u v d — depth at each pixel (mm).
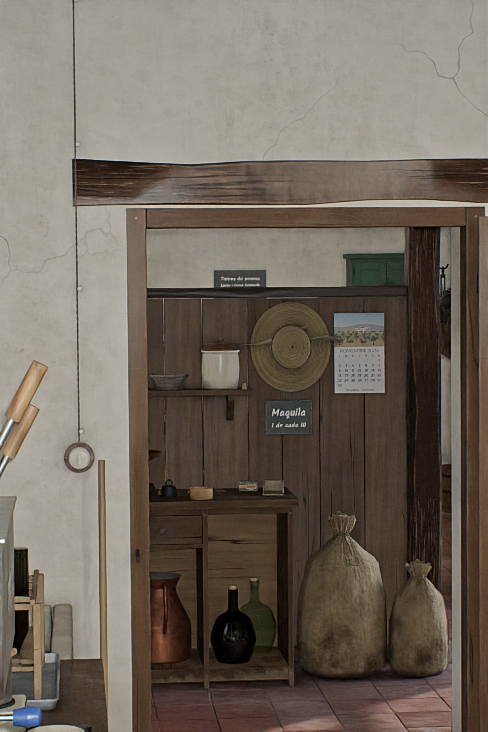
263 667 7977
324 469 8447
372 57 5374
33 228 5298
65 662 4507
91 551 5358
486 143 5419
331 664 8071
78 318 5304
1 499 2489
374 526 8476
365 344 8418
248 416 8427
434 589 8157
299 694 7825
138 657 5387
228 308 8381
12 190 5288
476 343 5443
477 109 5412
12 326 5306
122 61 5300
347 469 8455
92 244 5316
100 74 5296
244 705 7630
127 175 5312
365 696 7774
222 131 5340
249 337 8394
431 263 8380
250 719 7384
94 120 5301
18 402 3113
